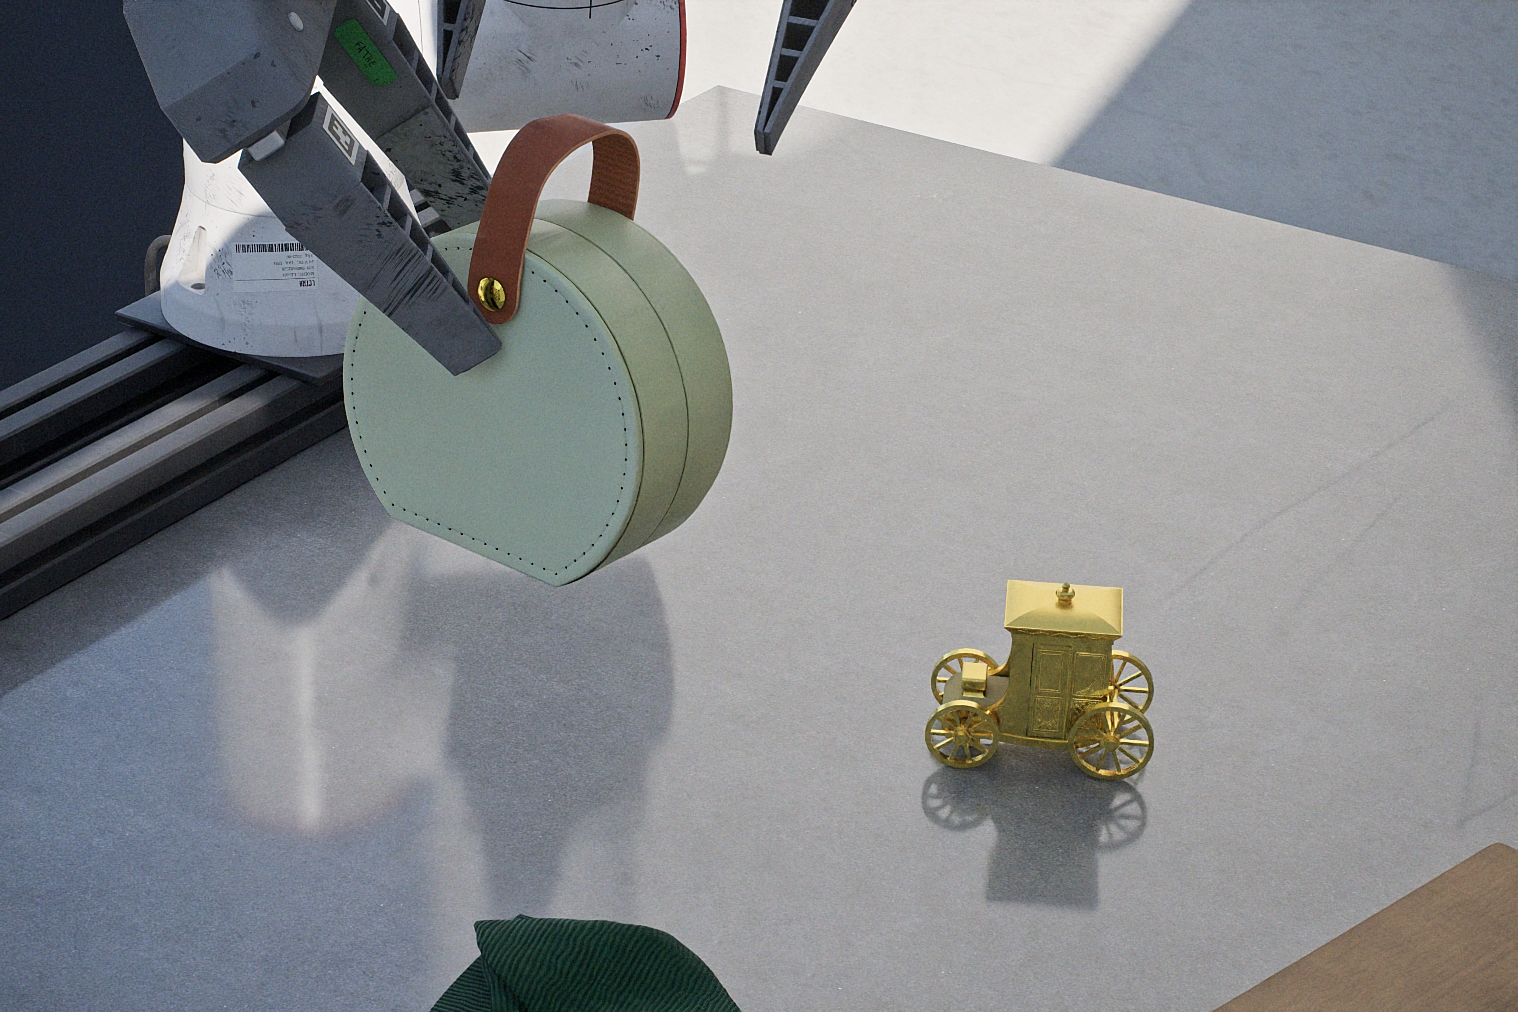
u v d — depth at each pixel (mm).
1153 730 1510
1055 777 1471
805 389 1826
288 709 1503
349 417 1006
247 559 1630
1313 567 1657
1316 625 1603
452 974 1323
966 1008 1314
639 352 951
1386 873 1410
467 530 993
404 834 1414
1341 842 1431
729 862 1402
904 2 2935
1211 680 1552
